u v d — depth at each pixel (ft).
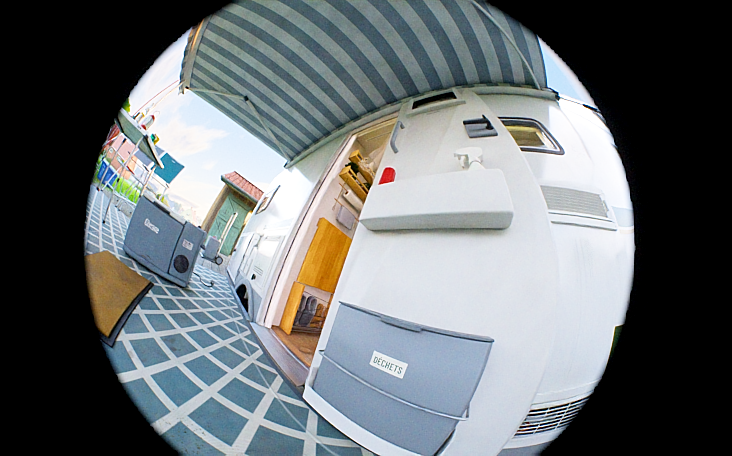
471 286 0.850
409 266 1.199
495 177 0.801
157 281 1.119
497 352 0.552
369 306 1.246
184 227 1.740
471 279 0.869
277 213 4.501
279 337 2.478
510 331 0.559
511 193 0.852
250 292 3.196
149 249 1.069
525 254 0.666
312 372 0.978
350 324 1.022
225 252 14.071
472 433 0.300
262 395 0.838
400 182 1.362
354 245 1.668
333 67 2.419
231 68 1.675
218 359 0.945
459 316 0.816
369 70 2.436
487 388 0.462
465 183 0.948
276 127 4.903
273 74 2.453
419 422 0.446
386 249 1.403
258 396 0.796
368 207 1.467
